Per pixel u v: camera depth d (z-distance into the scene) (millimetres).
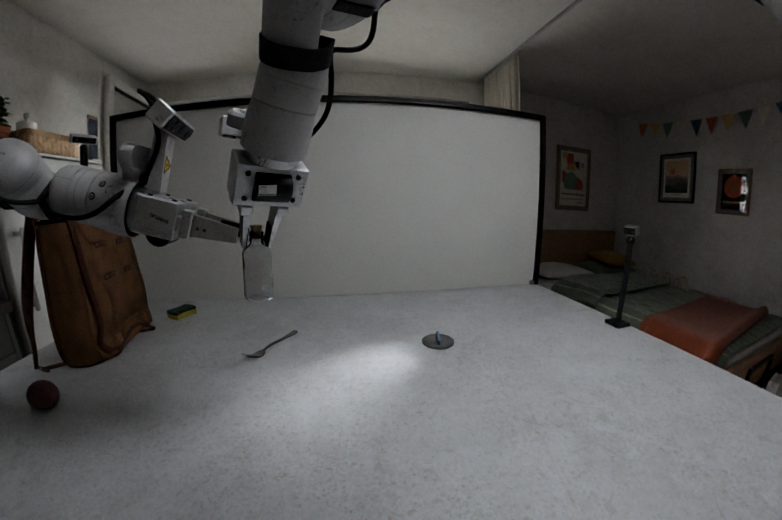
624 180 2884
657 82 1846
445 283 1229
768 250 1454
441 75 2332
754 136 1450
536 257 1270
